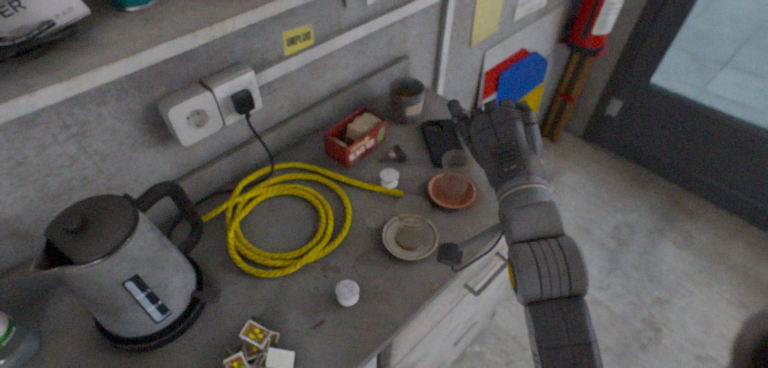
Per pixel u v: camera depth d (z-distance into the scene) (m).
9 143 0.585
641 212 1.981
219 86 0.719
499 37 1.414
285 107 0.912
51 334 0.681
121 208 0.568
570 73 2.038
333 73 0.957
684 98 1.857
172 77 0.696
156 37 0.457
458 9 1.158
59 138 0.626
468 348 1.562
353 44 0.950
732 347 0.172
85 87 0.419
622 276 1.756
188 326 0.678
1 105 0.380
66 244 0.530
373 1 0.914
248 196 0.848
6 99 0.383
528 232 0.435
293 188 0.875
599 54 1.724
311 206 0.854
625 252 1.835
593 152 2.254
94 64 0.422
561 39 1.820
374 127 0.939
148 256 0.582
